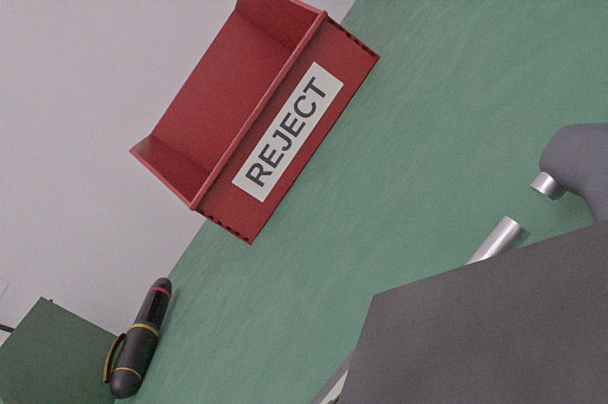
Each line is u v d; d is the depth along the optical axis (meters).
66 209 0.601
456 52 0.236
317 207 0.280
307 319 0.207
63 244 0.608
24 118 0.576
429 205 0.176
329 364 0.172
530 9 0.197
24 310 0.612
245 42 0.522
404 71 0.287
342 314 0.184
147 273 0.632
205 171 0.526
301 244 0.267
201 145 0.532
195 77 0.519
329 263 0.221
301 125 0.349
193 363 0.311
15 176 0.585
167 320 0.460
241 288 0.315
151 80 0.594
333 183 0.280
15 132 0.577
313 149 0.354
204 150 0.533
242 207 0.352
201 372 0.287
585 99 0.137
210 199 0.346
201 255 0.503
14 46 0.561
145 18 0.581
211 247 0.482
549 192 0.111
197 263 0.497
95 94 0.585
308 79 0.344
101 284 0.624
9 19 0.556
